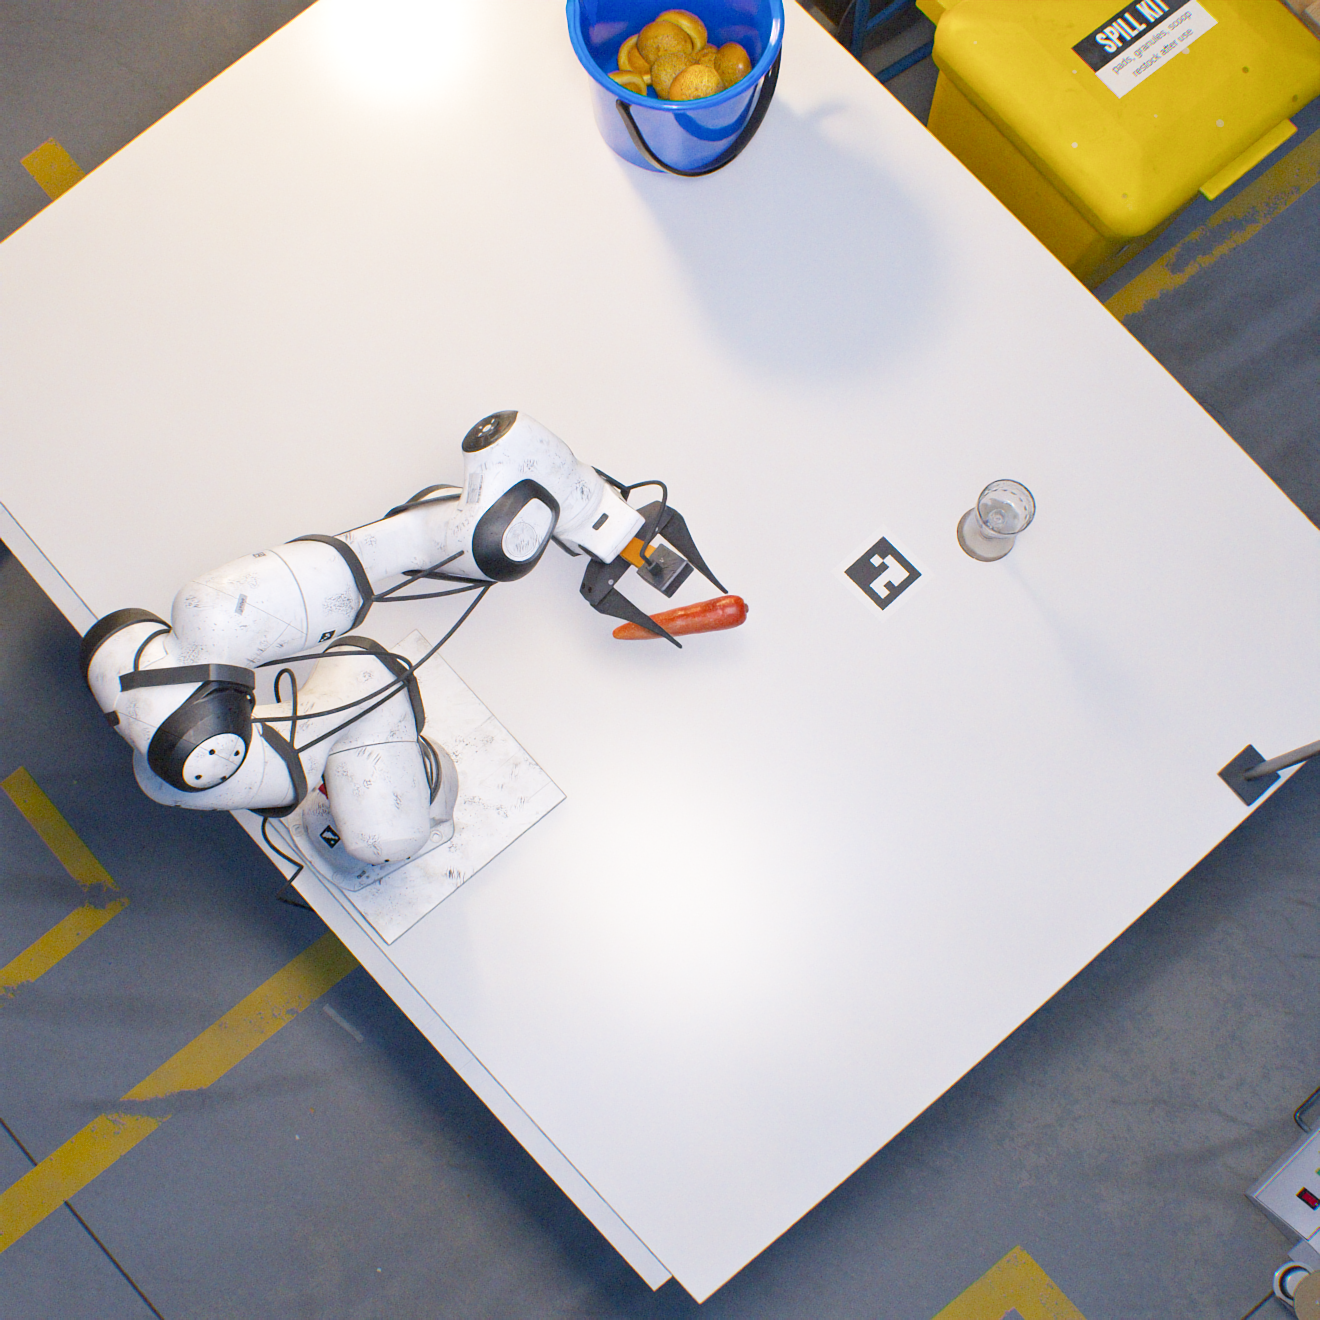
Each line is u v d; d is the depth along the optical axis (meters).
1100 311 2.731
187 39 3.562
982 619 2.646
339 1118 3.202
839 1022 2.542
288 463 2.673
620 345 2.711
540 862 2.577
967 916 2.570
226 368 2.698
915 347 2.717
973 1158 3.203
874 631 2.640
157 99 3.538
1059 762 2.610
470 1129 3.202
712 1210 2.495
